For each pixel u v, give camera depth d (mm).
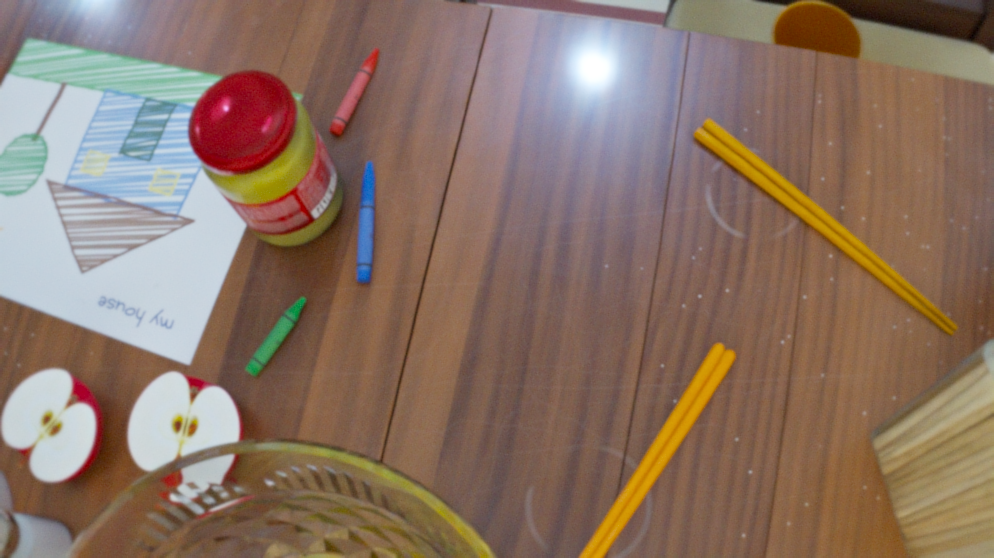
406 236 652
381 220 658
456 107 685
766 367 595
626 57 687
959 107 647
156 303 651
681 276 622
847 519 554
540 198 652
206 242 665
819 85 664
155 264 662
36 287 665
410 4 723
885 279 602
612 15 1599
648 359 605
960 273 602
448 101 687
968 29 1010
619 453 585
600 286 626
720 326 608
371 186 660
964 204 620
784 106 660
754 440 579
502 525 576
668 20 1080
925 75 659
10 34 762
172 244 666
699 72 676
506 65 694
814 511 558
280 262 654
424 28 713
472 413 603
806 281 612
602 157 659
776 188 631
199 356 635
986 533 421
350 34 718
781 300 609
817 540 552
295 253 656
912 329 593
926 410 473
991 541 418
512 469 588
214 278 655
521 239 643
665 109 668
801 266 617
